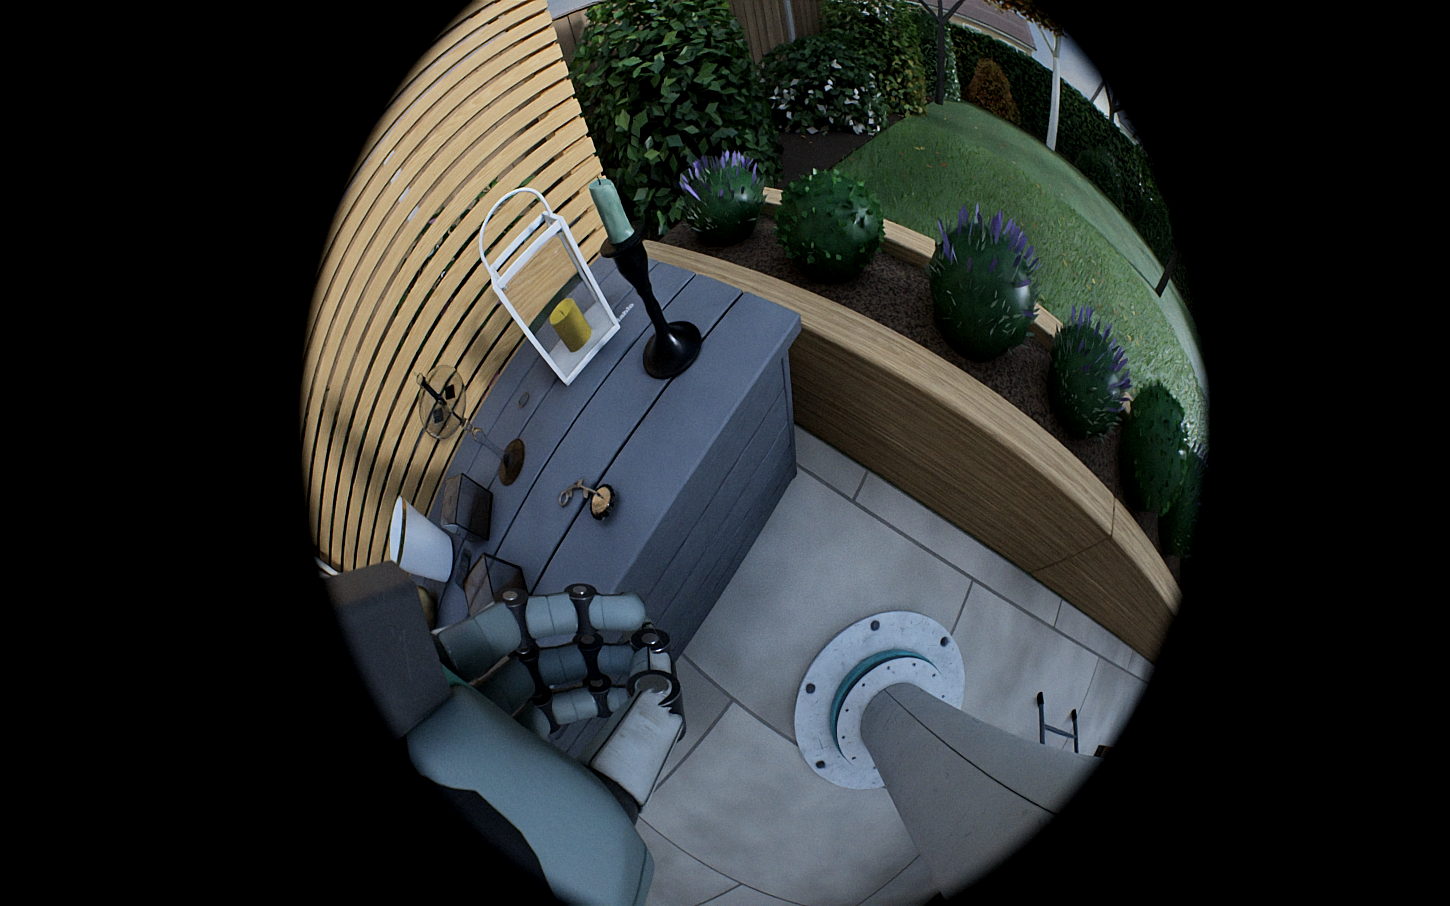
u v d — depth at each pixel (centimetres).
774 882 27.6
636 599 9.7
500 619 5.9
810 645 69.8
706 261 79.3
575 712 7.3
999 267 40.7
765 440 57.6
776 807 46.7
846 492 86.8
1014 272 39.6
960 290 47.5
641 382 43.0
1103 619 36.2
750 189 76.8
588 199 61.6
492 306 51.4
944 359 54.7
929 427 58.1
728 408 38.7
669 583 47.0
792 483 90.7
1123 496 32.0
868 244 62.5
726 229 81.1
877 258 77.1
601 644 9.0
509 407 47.3
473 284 44.4
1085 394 35.3
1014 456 44.3
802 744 53.6
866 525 81.6
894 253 76.2
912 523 79.0
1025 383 53.3
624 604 9.3
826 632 70.6
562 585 31.2
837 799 45.4
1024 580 61.5
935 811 10.8
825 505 86.2
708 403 39.5
